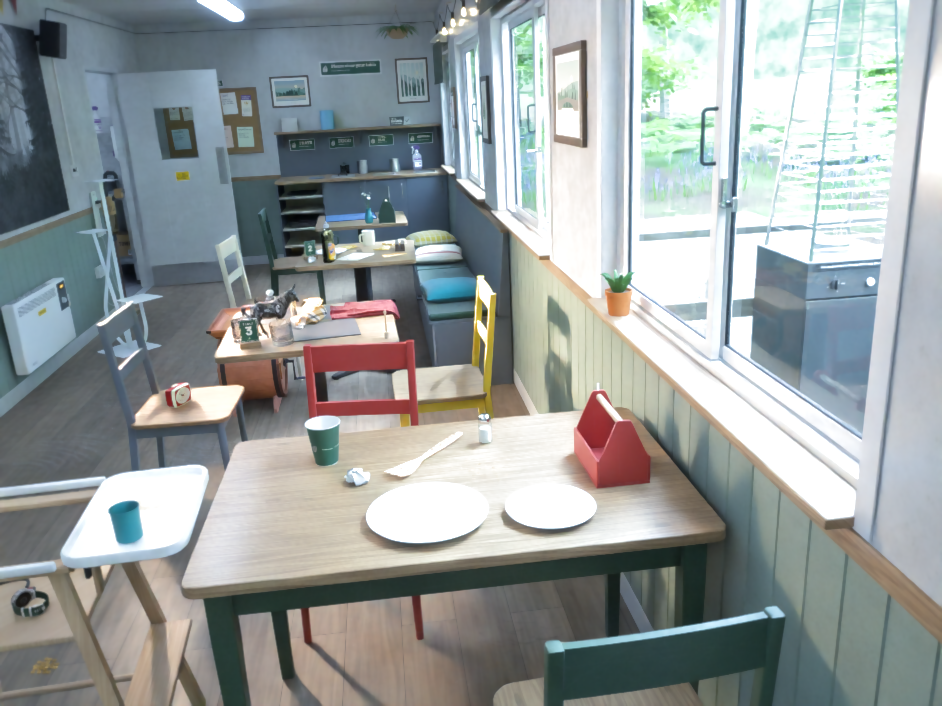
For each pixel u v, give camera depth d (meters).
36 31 5.641
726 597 1.821
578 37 2.708
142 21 7.772
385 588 1.673
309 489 1.941
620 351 2.502
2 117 4.988
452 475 1.976
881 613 1.221
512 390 4.671
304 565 1.622
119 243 8.154
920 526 1.117
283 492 1.933
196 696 2.293
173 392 3.333
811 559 1.419
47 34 5.551
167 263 7.880
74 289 5.926
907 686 1.171
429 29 8.328
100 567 1.912
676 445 2.067
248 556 1.665
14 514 3.504
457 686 2.345
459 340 4.663
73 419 4.571
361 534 1.727
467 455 2.082
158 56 8.100
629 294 2.427
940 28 0.998
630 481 1.878
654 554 1.728
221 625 1.635
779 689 1.589
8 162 5.018
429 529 1.719
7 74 5.106
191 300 7.301
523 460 2.037
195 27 8.061
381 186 8.167
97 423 4.493
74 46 6.348
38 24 5.685
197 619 2.715
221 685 1.679
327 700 2.316
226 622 1.634
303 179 8.157
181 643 2.091
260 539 1.728
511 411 4.362
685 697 1.628
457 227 6.883
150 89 7.399
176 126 8.304
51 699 2.376
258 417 4.460
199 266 7.934
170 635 2.125
